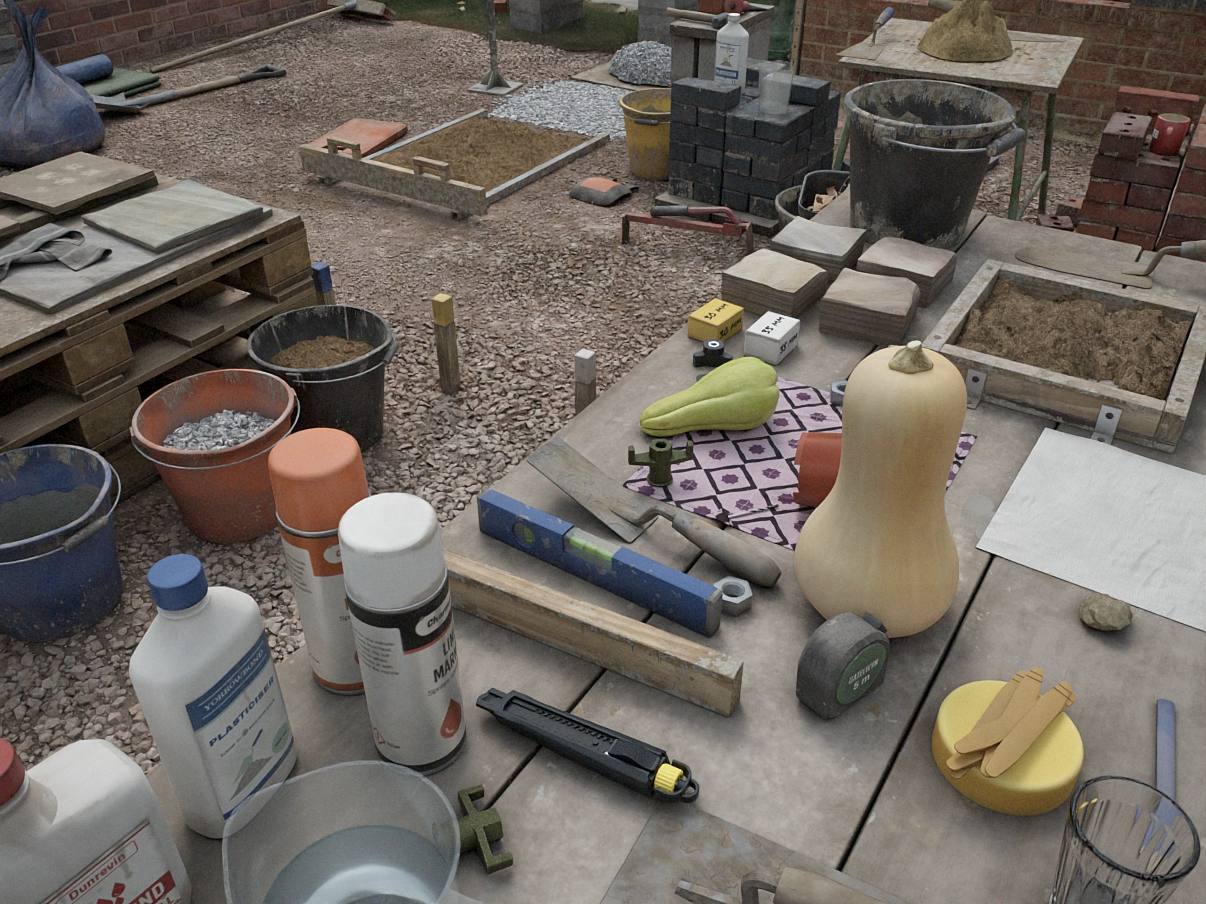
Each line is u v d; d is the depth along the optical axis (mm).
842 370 1211
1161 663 831
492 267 3282
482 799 727
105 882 584
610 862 686
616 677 820
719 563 932
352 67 5238
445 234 3505
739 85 3448
